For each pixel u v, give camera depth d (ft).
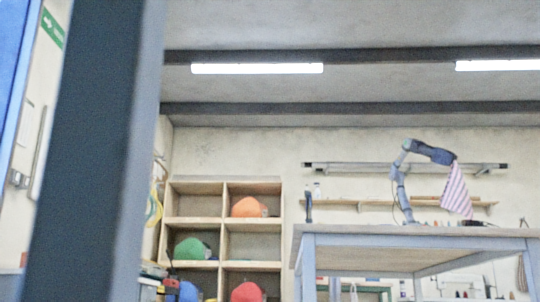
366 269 11.096
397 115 19.285
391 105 18.020
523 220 18.656
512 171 19.491
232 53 14.653
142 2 0.794
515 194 19.174
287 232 19.072
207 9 12.802
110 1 0.796
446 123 20.005
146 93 0.789
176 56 14.707
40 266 0.655
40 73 9.629
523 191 19.200
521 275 17.926
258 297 16.620
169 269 18.255
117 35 0.773
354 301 12.423
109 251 0.657
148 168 0.801
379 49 14.446
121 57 0.759
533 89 16.955
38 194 0.690
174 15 13.102
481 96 17.535
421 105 17.960
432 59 14.242
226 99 18.120
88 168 0.699
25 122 9.023
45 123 9.678
